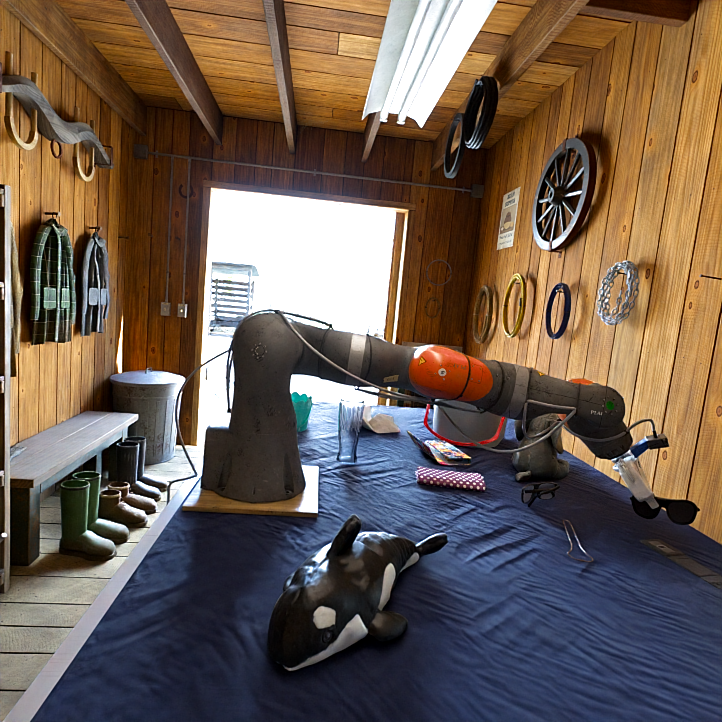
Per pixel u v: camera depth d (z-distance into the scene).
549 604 0.820
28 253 2.537
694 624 0.800
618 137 2.233
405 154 3.995
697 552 1.069
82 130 2.790
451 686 0.619
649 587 0.904
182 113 3.807
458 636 0.717
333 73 2.960
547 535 1.086
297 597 0.650
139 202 3.866
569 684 0.641
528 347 2.992
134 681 0.582
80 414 3.189
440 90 1.960
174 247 3.933
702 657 0.720
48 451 2.456
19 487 2.103
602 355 2.222
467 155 4.039
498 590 0.848
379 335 12.218
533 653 0.695
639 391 1.953
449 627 0.736
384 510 1.140
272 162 3.935
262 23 2.490
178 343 4.036
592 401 1.069
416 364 1.093
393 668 0.641
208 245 3.974
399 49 1.760
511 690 0.622
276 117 3.764
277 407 1.098
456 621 0.752
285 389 1.098
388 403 4.281
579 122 2.594
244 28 2.552
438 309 4.133
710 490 1.576
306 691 0.590
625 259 2.110
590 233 2.402
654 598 0.868
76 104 2.895
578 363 2.417
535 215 2.899
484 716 0.577
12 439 2.527
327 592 0.661
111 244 3.532
